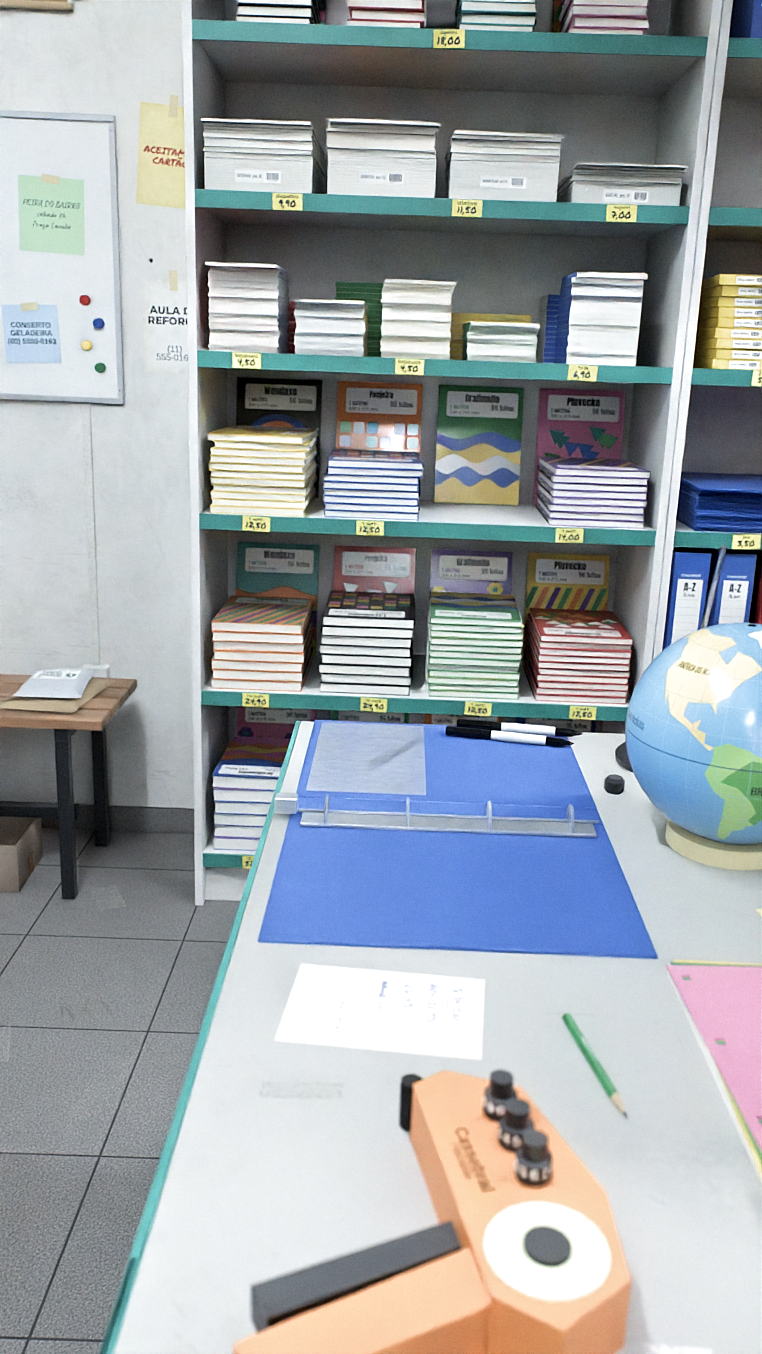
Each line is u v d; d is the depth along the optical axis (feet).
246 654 8.150
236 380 8.791
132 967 7.723
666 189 7.259
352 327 7.528
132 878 9.000
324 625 8.082
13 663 9.488
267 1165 2.133
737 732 3.192
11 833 9.267
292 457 7.757
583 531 7.780
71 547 9.211
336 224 8.258
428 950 2.915
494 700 8.177
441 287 7.431
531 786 4.026
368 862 3.380
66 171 8.418
